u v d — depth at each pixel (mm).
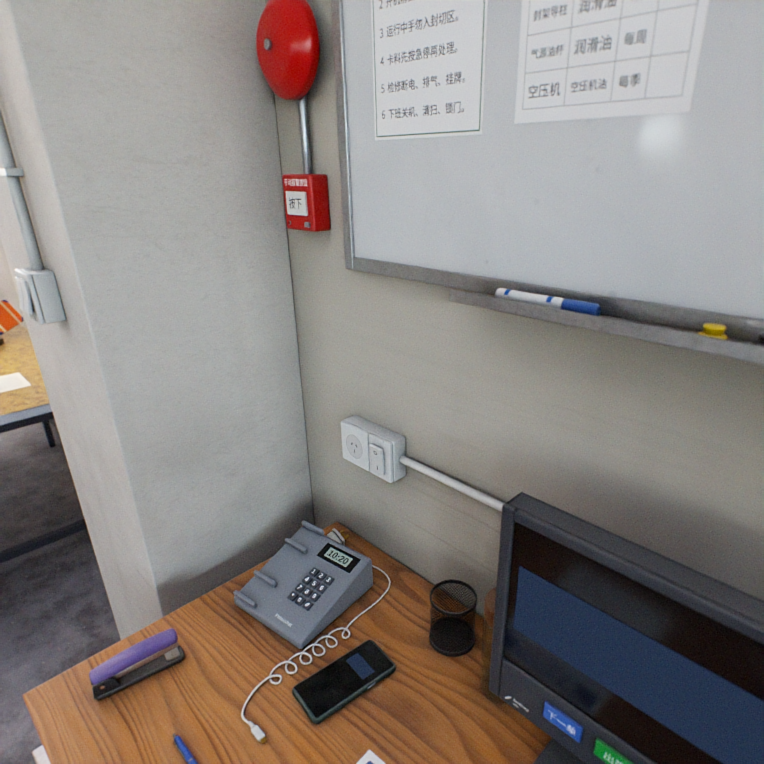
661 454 680
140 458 1009
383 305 962
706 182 548
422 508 1056
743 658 491
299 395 1237
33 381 2208
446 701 855
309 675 901
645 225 602
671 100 548
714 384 611
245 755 779
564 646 644
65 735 809
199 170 942
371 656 922
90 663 927
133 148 860
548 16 608
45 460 3148
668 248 592
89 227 847
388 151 833
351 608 1038
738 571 655
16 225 1030
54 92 770
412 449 1024
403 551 1145
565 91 619
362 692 866
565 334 725
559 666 661
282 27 843
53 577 2242
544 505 642
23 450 3263
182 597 1162
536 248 704
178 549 1122
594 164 621
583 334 706
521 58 644
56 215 833
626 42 561
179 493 1087
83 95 795
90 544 2438
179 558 1129
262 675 902
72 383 1090
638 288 627
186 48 874
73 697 867
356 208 920
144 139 868
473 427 895
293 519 1330
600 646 605
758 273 540
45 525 2571
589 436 745
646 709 586
